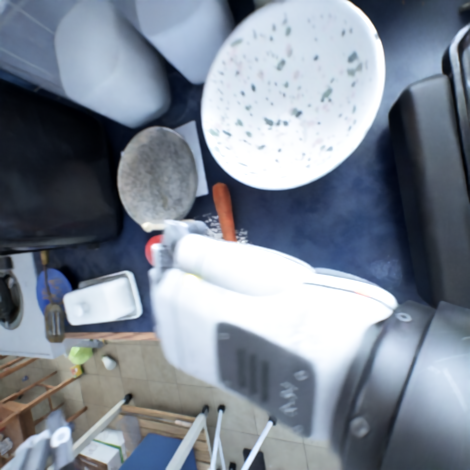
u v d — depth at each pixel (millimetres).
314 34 238
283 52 264
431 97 190
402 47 253
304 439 1301
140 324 446
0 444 1666
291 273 78
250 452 1188
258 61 271
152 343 1674
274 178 264
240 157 292
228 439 1501
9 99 288
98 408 1994
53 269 507
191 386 1575
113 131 424
